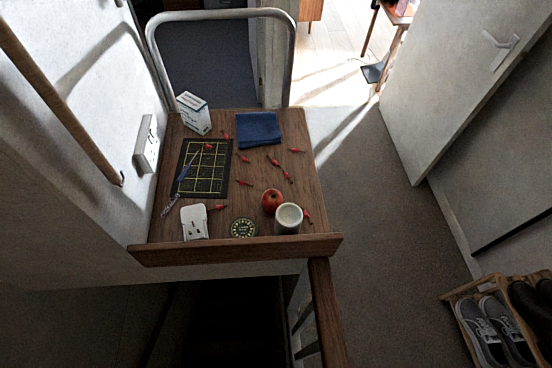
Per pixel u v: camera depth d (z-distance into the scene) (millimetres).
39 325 937
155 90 940
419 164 1861
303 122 1046
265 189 885
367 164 2083
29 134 393
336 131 2269
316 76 2662
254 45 2211
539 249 1252
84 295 1188
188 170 925
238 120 1027
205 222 791
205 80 2644
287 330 1485
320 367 1394
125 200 677
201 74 2694
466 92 1427
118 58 680
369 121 2328
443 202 1847
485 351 1286
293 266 849
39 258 678
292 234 728
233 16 777
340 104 2441
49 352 975
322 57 2830
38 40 420
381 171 2047
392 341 1453
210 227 815
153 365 1896
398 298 1568
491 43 1267
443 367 1390
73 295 1117
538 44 1208
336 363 636
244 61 2804
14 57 338
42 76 370
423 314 1522
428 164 1766
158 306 2049
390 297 1571
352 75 2666
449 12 1515
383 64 2676
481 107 1378
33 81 366
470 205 1636
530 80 1250
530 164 1271
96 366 1247
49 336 979
